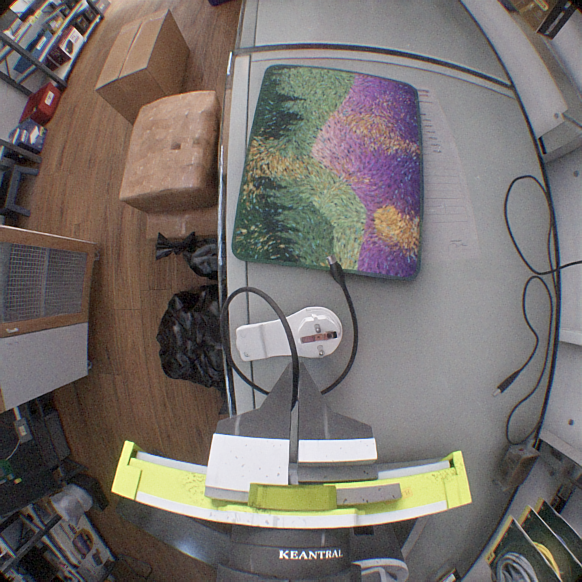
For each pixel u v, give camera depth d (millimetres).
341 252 220
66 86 1195
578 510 107
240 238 222
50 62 986
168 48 914
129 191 861
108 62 780
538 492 202
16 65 660
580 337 194
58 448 1189
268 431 121
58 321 927
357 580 62
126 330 1248
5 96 771
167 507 91
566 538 86
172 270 1228
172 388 1250
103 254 1238
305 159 218
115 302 1244
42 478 895
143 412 1262
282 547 71
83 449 1297
